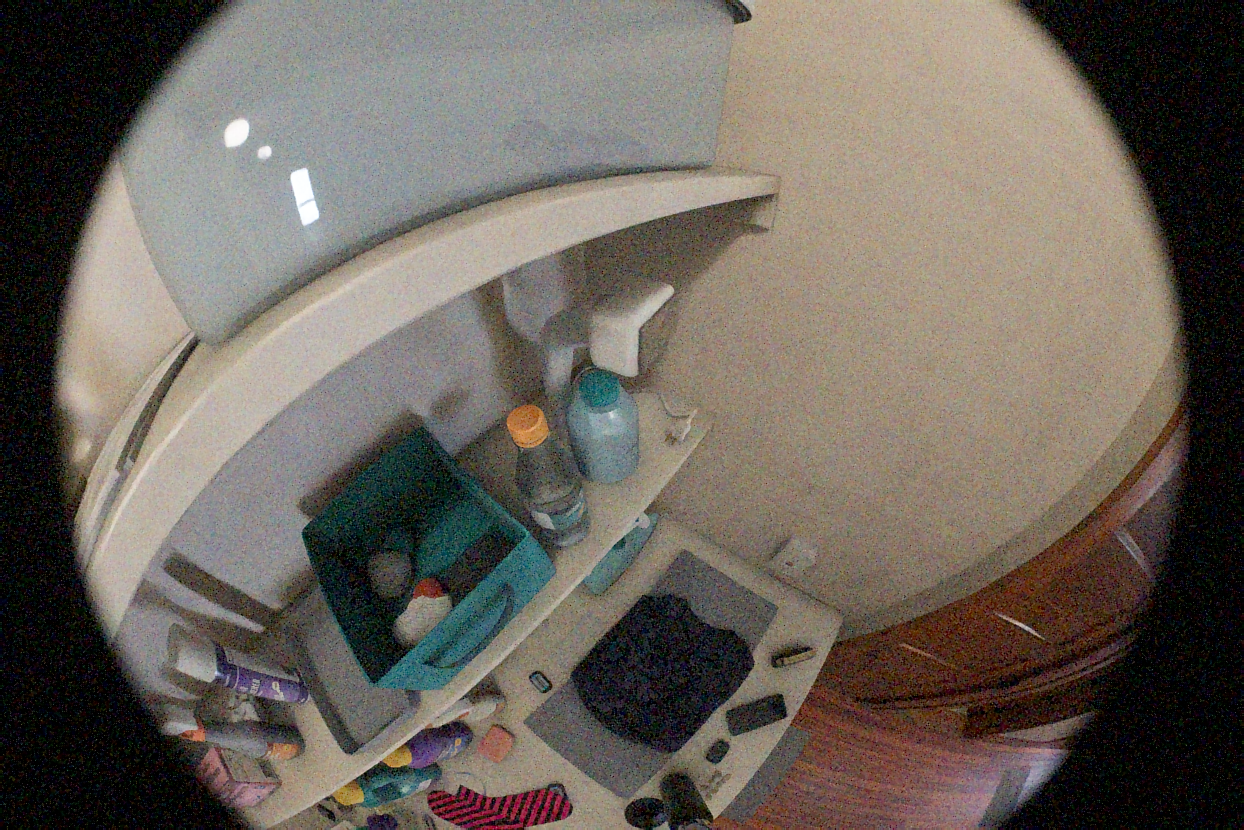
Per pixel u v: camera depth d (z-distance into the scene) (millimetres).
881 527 406
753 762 366
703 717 425
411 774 252
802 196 254
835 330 318
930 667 451
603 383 365
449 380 409
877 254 237
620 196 113
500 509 281
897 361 280
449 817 222
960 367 223
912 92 108
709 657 557
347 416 298
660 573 738
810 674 503
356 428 314
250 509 199
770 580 698
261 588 210
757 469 538
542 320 503
